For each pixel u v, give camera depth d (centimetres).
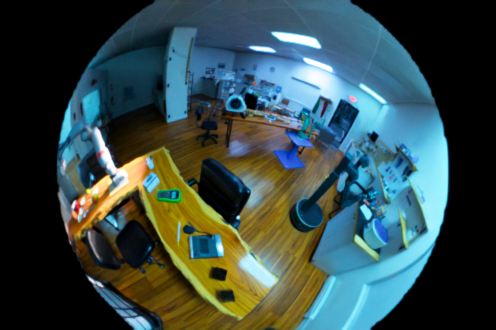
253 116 260.0
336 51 144.1
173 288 80.3
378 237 65.7
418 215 35.3
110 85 177.1
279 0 41.9
